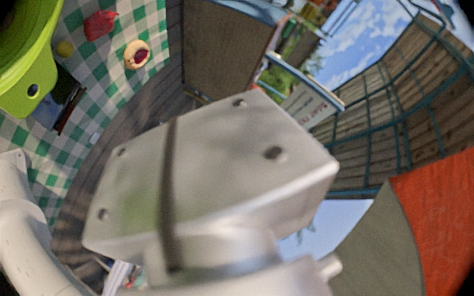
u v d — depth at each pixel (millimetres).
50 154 122
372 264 506
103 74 170
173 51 1269
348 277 581
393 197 615
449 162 255
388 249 476
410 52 1237
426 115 938
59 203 157
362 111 2426
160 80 1392
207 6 813
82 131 181
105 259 1800
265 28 820
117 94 227
